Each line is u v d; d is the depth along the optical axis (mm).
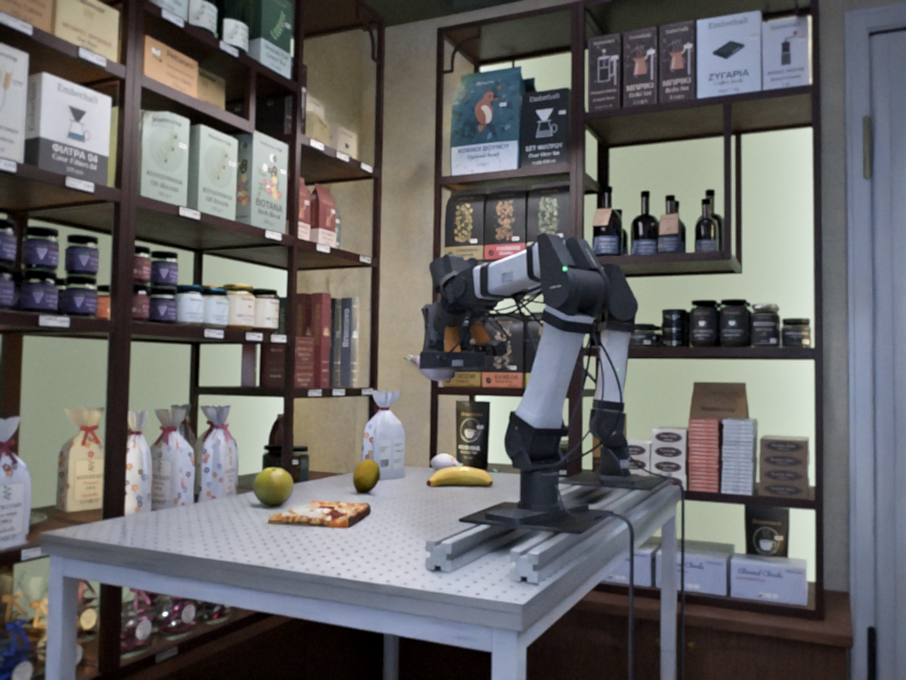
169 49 1716
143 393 2076
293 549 1212
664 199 2574
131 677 1586
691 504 2491
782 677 1986
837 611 2118
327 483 1943
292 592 1083
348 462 3025
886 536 2291
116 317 1569
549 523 1209
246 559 1142
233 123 1884
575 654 2214
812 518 2341
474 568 1112
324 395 2220
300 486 1884
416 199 3005
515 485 1963
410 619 1016
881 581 2291
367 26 2454
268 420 2541
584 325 1230
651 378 2564
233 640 1817
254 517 1473
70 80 1630
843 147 2385
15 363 1725
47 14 1443
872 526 2301
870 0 2372
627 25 2540
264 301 2024
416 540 1293
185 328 1740
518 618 944
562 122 2427
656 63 2314
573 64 2392
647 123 2414
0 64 1362
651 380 2563
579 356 2339
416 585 1017
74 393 1884
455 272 1468
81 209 1665
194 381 2218
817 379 2063
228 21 1911
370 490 1792
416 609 1002
